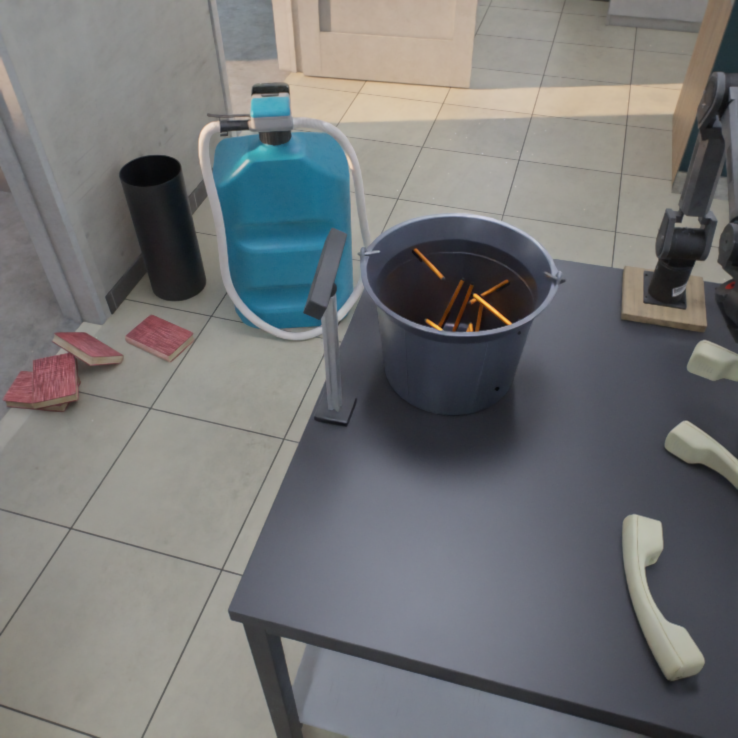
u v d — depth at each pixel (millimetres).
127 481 2100
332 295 1059
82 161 2285
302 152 2090
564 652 964
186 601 1841
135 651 1755
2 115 2025
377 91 3799
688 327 1385
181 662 1734
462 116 3598
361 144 3422
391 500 1133
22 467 2141
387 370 1280
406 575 1044
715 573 1041
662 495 1133
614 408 1258
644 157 3304
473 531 1093
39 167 2122
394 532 1093
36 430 2238
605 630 984
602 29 4313
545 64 3995
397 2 3577
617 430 1224
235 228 2245
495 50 4132
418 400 1244
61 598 1852
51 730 1634
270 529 1100
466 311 1382
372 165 3290
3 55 1895
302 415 2265
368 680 1472
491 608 1008
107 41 2290
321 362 2425
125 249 2612
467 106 3670
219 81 3046
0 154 2130
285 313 2481
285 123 1944
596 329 1397
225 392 2336
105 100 2337
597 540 1080
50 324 2574
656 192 3104
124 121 2457
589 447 1200
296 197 2159
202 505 2040
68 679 1711
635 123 3523
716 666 950
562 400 1272
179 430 2230
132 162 2425
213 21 2880
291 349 2470
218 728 1631
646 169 3233
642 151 3340
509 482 1153
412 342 1136
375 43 3726
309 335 2484
